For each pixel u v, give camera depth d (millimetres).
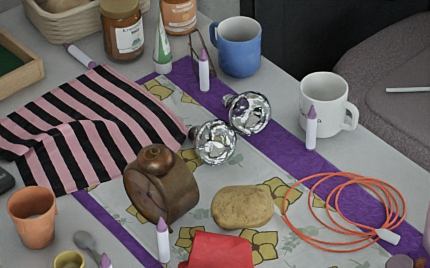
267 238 1559
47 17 1900
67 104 1816
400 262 1355
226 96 1780
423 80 2235
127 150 1716
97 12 1948
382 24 2694
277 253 1535
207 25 1987
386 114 2159
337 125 1710
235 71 1839
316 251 1536
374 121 2164
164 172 1499
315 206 1607
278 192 1632
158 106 1800
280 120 1768
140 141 1732
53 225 1549
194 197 1539
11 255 1552
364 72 2259
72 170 1683
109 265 1433
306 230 1569
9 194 1651
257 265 1519
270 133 1741
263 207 1529
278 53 2386
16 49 1896
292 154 1700
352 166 1676
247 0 2283
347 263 1517
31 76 1853
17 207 1554
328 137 1732
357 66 2270
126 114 1786
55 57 1922
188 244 1554
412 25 2385
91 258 1542
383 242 1547
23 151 1708
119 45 1868
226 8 2388
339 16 2548
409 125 2129
